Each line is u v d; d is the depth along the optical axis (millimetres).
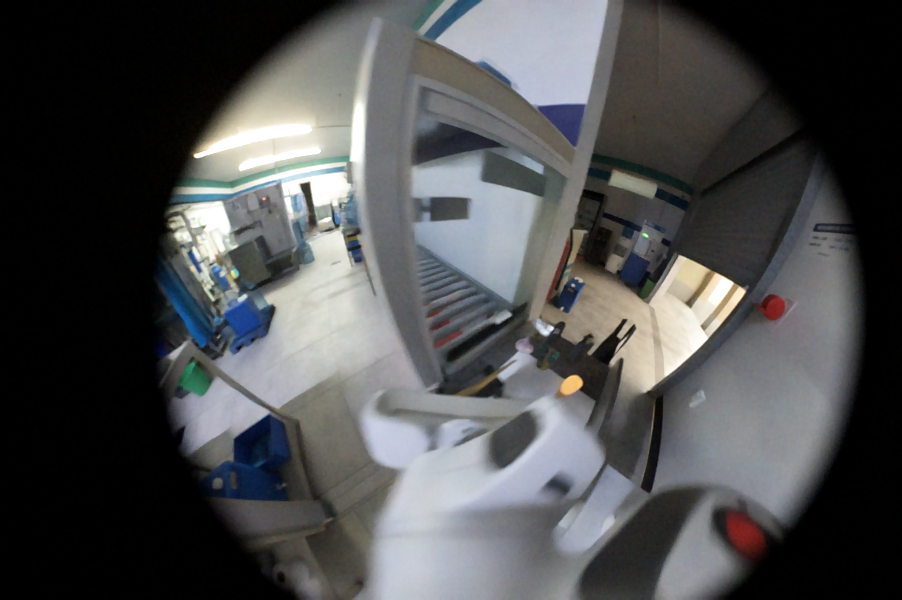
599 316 1941
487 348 520
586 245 3530
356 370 855
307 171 2056
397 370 957
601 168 2824
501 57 186
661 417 829
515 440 58
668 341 1805
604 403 368
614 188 2896
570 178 367
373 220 126
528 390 423
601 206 2893
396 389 146
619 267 3703
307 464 301
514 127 164
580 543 181
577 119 248
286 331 803
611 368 504
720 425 332
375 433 83
